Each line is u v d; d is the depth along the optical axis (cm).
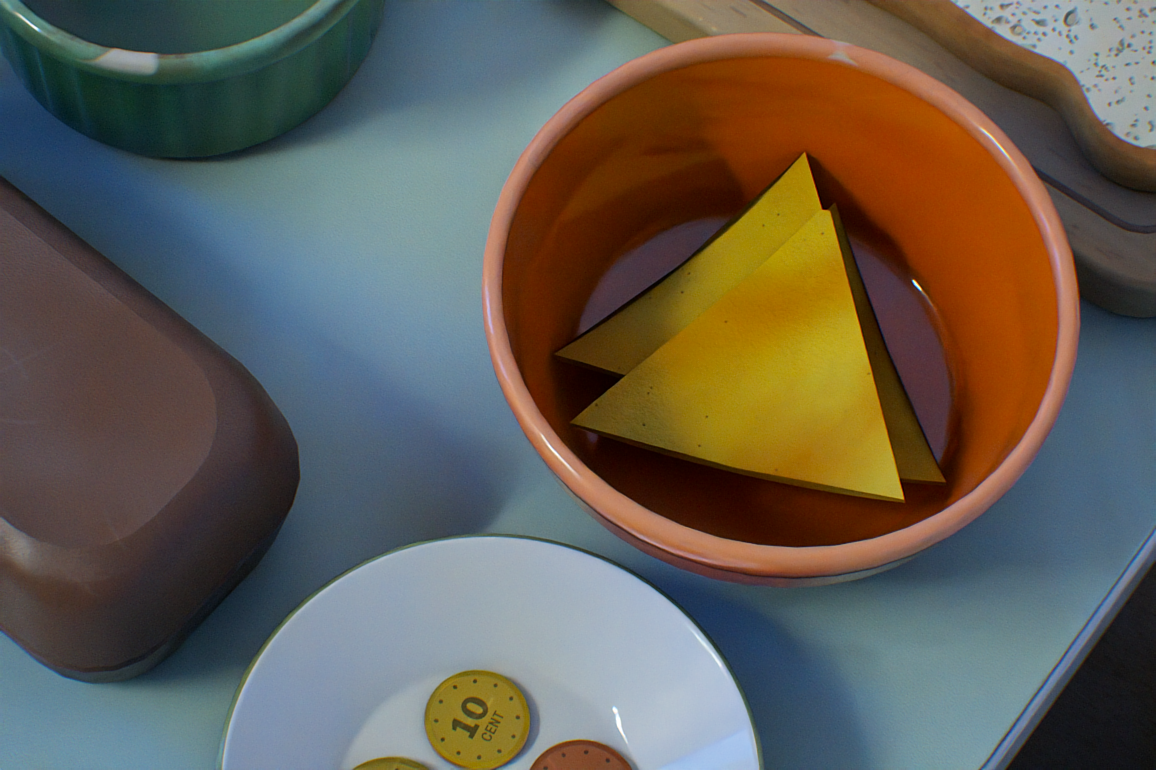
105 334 60.3
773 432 62.5
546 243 63.7
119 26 68.1
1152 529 64.6
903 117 64.0
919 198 64.9
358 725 61.1
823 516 63.3
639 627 61.2
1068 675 64.6
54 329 60.3
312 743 60.5
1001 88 67.3
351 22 66.2
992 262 63.9
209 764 61.6
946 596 63.7
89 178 67.2
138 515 58.7
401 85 68.4
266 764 59.8
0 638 62.6
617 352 63.7
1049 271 62.0
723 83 64.2
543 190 62.9
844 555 58.6
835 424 62.3
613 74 62.9
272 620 63.0
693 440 62.7
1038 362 61.9
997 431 62.5
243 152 67.6
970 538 64.3
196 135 66.3
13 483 58.9
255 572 63.4
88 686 62.2
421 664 61.6
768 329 63.6
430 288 66.3
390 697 61.5
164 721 61.9
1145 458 65.2
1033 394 61.5
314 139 67.8
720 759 60.1
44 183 67.1
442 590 61.5
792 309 63.8
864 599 63.6
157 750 61.7
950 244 64.8
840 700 62.7
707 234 66.0
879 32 67.8
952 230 64.6
